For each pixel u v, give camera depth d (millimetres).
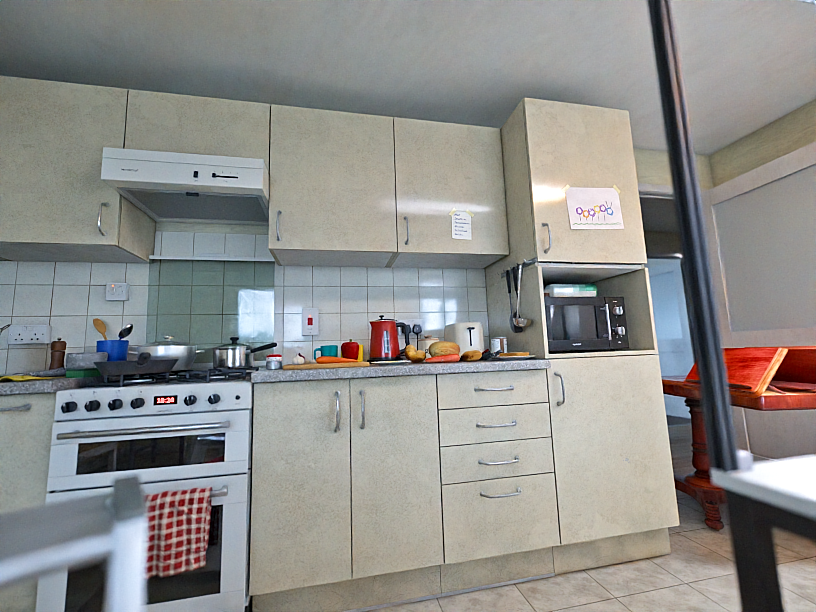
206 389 1270
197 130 1651
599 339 1727
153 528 1123
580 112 1811
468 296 2168
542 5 1491
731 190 2403
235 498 1238
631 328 1847
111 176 1422
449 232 1845
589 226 1727
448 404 1468
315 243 1694
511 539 1447
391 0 1448
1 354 1650
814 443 2001
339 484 1341
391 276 2085
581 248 1703
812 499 506
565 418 1568
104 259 1730
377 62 1754
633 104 2125
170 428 1174
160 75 1789
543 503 1495
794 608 1297
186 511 1146
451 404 1471
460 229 1858
